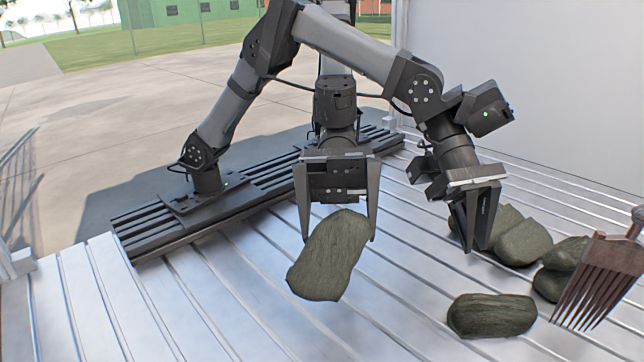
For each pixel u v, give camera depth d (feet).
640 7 2.065
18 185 8.509
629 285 1.264
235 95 1.951
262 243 2.209
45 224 6.759
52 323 1.602
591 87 2.518
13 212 7.221
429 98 1.557
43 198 7.802
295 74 19.977
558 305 1.442
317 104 1.647
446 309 1.668
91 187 8.247
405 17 3.554
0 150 11.215
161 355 1.471
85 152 10.467
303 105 13.937
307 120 12.180
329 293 1.406
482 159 3.199
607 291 1.317
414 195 2.668
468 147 1.599
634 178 2.465
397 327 1.590
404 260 2.012
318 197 1.599
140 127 12.456
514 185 2.736
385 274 1.916
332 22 1.614
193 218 2.215
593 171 2.708
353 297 1.775
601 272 1.293
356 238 1.360
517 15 2.763
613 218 2.238
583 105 2.610
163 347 1.511
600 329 1.454
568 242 1.698
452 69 3.417
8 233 6.447
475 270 1.900
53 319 1.626
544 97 2.834
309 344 1.527
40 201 7.670
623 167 2.510
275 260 2.058
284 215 2.491
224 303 1.761
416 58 1.652
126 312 1.696
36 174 9.114
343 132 1.689
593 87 2.506
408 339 1.526
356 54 1.620
